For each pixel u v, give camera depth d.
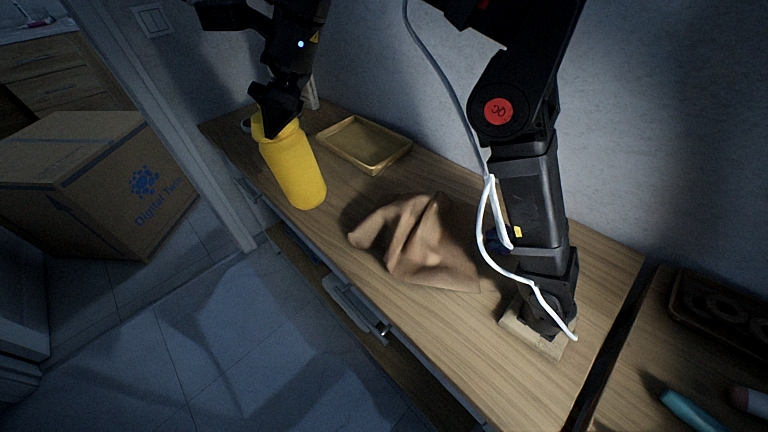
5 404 1.129
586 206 0.582
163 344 1.271
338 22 0.835
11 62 2.038
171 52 0.957
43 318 1.366
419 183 0.719
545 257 0.331
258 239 1.598
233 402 1.096
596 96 0.472
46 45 2.105
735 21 0.338
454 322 0.470
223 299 1.405
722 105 0.378
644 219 0.517
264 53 0.340
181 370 1.190
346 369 1.148
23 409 1.134
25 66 2.087
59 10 2.352
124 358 1.241
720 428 0.333
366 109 0.960
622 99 0.449
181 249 1.648
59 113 1.631
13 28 2.201
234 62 1.099
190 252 1.628
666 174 0.459
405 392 0.896
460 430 0.823
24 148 1.372
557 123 0.538
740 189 0.408
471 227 0.582
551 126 0.254
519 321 0.447
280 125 0.374
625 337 0.443
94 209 1.312
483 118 0.249
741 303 0.454
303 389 1.110
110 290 1.487
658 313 0.460
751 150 0.381
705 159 0.417
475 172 0.752
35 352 1.216
